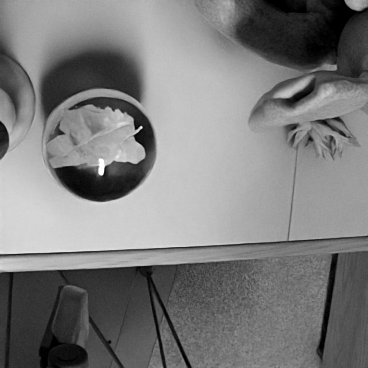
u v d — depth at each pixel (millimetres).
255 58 554
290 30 463
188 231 571
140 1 513
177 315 1619
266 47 475
